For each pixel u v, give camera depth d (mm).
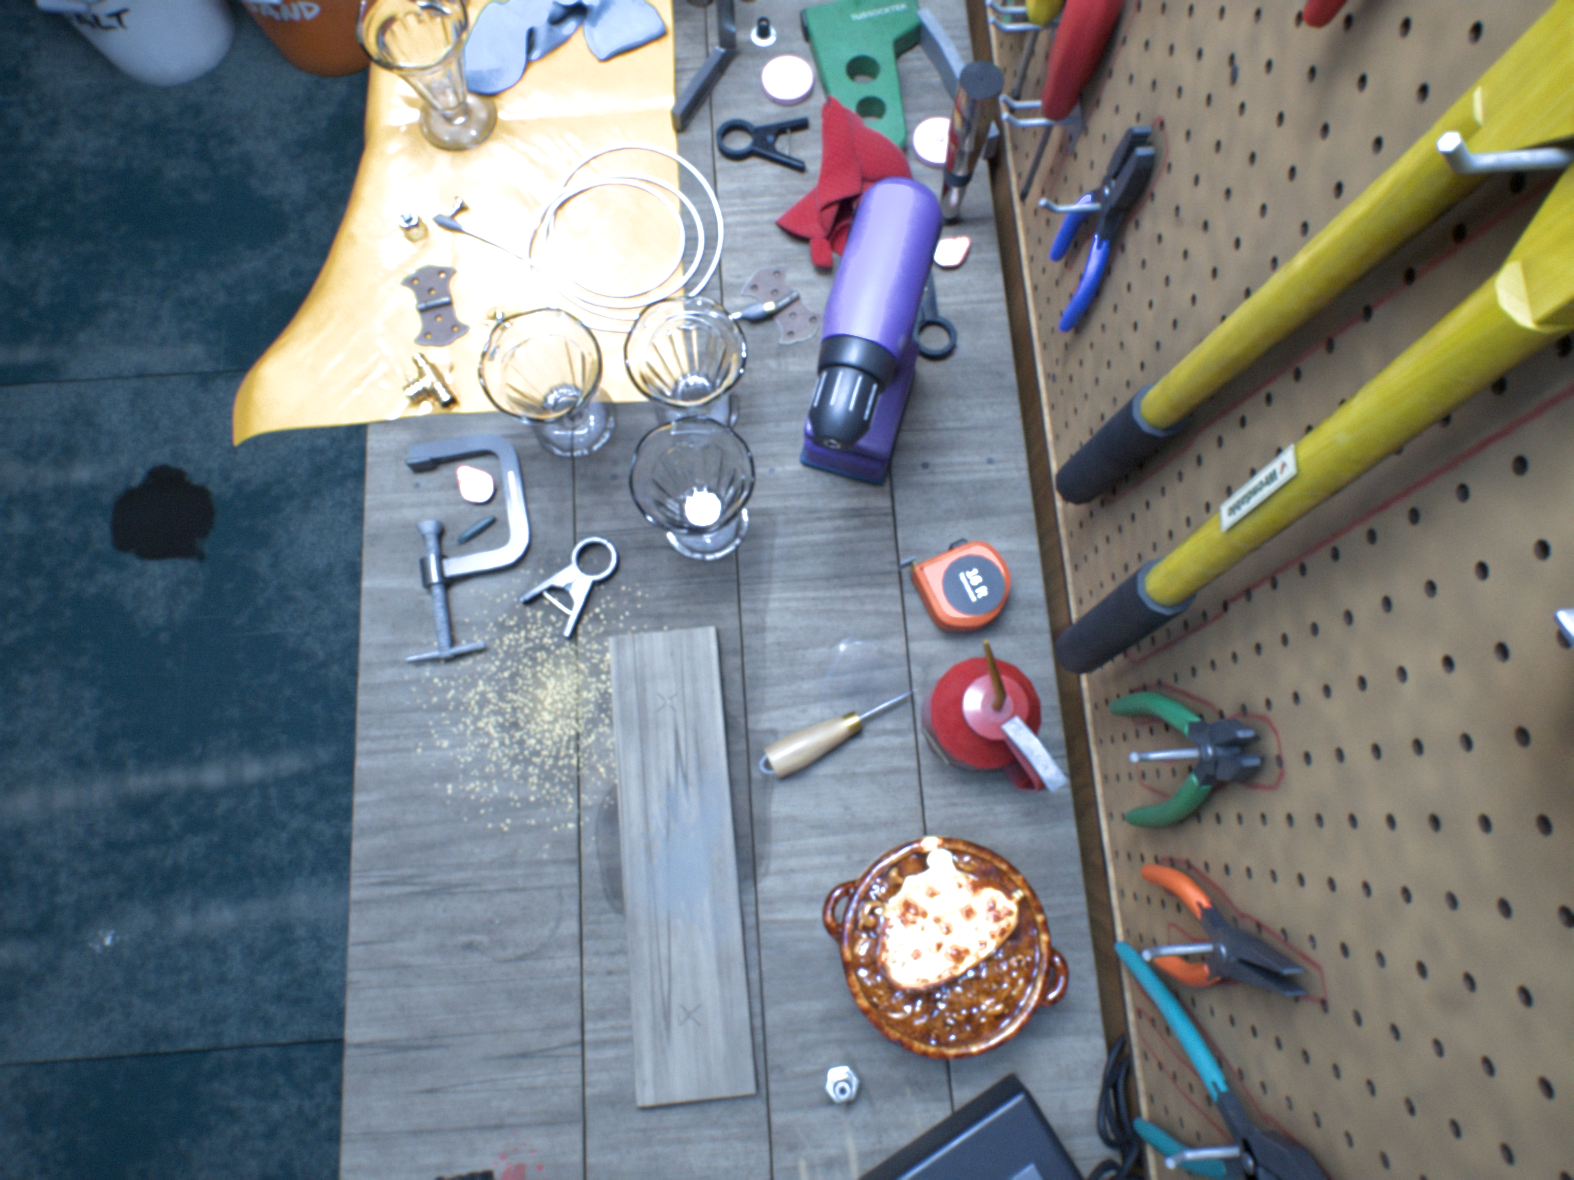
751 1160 748
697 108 967
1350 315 364
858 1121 754
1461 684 317
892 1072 762
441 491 875
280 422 888
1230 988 507
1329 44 365
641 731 806
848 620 848
